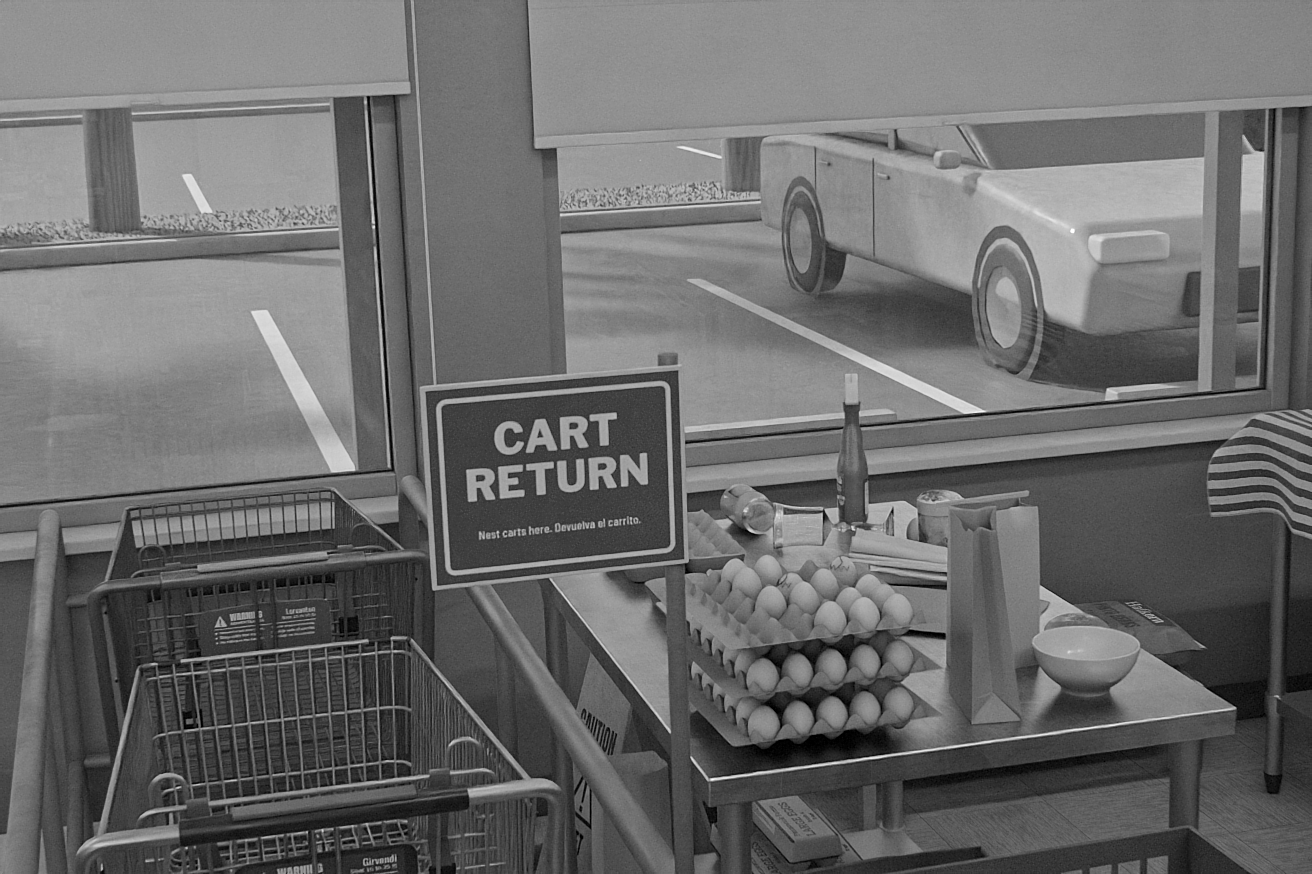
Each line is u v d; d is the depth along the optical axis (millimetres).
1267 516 5095
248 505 4318
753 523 3726
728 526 3806
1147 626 4715
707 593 2903
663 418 2181
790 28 4489
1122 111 4730
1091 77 4700
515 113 4388
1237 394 5086
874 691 2777
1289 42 4814
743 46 4469
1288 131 4964
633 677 3004
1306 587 5169
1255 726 5148
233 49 4189
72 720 4308
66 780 4439
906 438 4870
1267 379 5119
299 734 3314
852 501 3767
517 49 4360
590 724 4133
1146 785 4804
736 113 4497
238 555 4434
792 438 4793
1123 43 4703
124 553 3928
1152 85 4745
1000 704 2779
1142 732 2770
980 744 2708
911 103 4599
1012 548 2945
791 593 2773
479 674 4637
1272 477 4546
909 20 4557
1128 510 4987
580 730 2826
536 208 4444
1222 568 5092
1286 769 4870
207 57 4179
